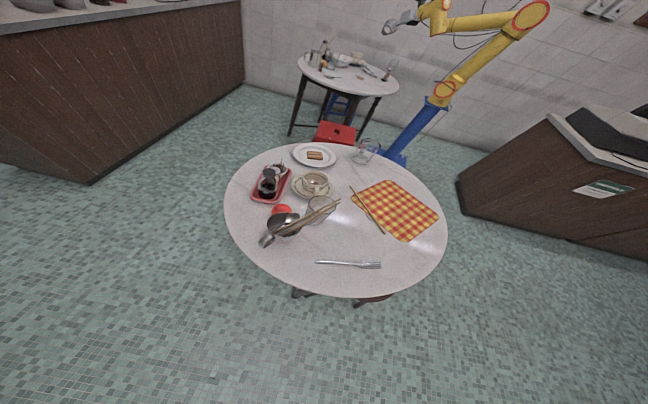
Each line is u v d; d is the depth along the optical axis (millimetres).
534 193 1417
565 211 1515
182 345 922
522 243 1773
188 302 1026
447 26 1163
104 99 1140
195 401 826
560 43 1679
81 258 1051
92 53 1006
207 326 982
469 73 1173
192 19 1444
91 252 1076
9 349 812
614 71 1765
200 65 1695
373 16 1758
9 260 986
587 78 1843
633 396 1176
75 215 1175
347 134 1494
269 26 1967
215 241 1245
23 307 894
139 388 817
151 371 853
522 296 1442
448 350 1130
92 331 891
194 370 880
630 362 1300
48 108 941
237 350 950
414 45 1878
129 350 878
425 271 609
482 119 2350
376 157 921
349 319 1126
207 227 1289
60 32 876
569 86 1920
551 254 1761
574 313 1441
